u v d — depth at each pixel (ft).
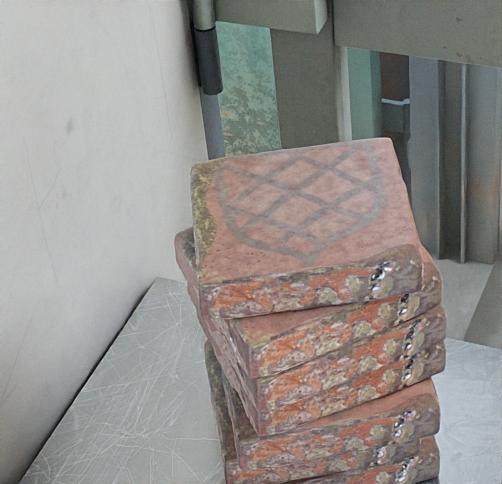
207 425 2.895
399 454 2.643
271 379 2.366
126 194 3.120
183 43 3.259
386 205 2.401
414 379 2.550
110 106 2.970
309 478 2.643
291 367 2.372
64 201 2.855
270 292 2.312
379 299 2.368
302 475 2.635
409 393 2.546
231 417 2.596
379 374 2.504
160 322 3.153
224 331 2.405
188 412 2.928
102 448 2.870
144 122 3.140
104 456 2.852
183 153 3.373
